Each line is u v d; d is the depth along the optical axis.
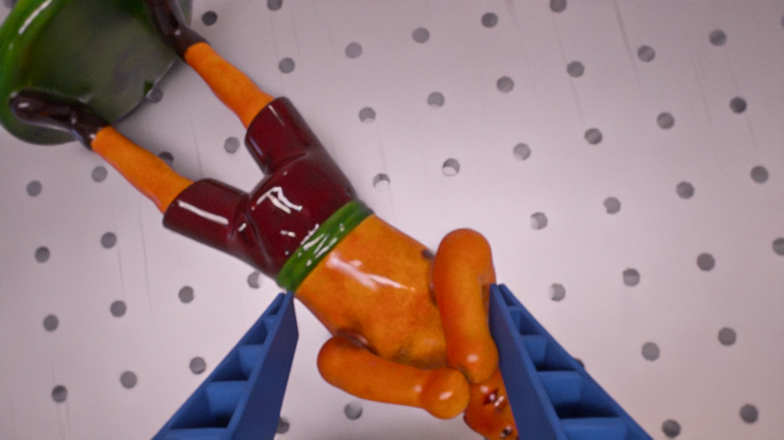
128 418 0.165
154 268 0.170
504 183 0.166
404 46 0.173
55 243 0.173
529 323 0.110
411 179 0.168
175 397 0.164
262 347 0.106
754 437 0.153
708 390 0.155
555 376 0.091
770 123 0.163
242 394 0.091
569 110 0.167
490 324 0.129
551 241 0.163
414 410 0.159
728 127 0.163
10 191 0.176
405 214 0.166
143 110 0.176
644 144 0.164
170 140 0.174
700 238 0.160
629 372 0.157
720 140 0.163
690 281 0.159
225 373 0.101
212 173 0.172
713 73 0.165
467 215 0.165
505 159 0.166
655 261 0.160
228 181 0.171
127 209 0.172
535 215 0.171
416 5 0.174
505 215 0.164
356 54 0.183
